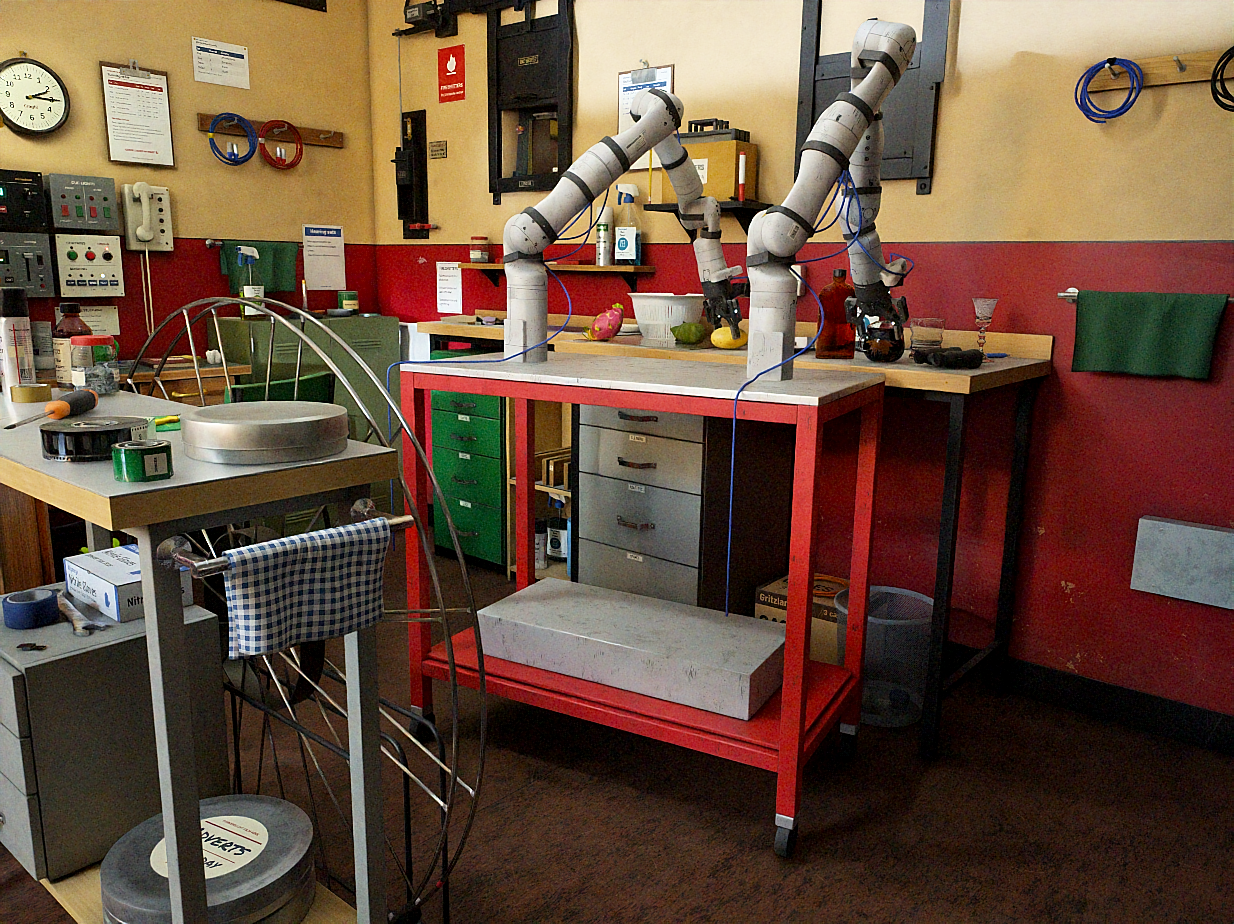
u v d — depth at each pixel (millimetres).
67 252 3111
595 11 3145
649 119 2137
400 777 2098
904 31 1815
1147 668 2345
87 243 3154
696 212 2400
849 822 1955
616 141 2128
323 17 3752
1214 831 1945
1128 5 2167
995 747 2275
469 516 3493
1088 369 2271
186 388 3128
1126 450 2304
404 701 2464
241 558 954
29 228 3080
